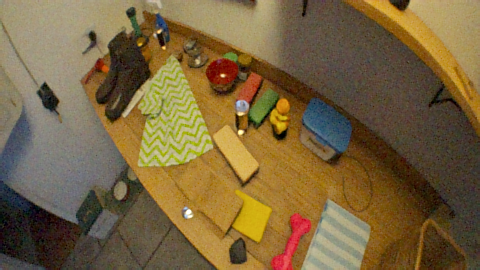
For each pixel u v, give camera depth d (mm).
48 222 1175
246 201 493
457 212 295
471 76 139
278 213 495
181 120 652
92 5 710
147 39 925
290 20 519
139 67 696
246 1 575
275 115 535
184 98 706
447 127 275
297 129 628
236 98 652
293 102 687
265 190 529
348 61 467
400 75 357
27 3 318
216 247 455
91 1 692
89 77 815
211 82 646
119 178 1481
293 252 411
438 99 276
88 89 788
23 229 1024
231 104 688
